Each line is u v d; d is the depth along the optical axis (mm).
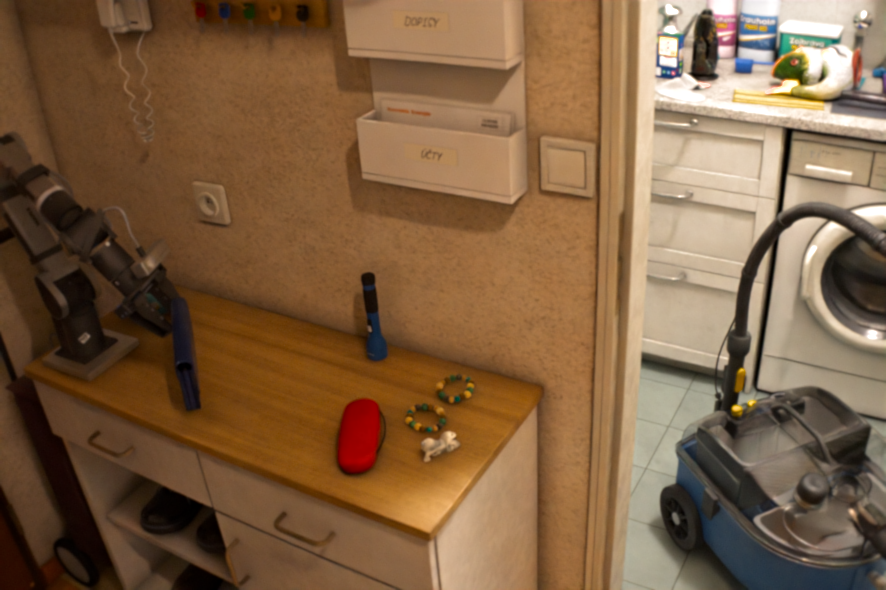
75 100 1720
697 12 2658
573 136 1200
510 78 1199
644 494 2237
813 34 2349
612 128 1152
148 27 1494
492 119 1238
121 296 1972
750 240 2330
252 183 1568
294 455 1321
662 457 2358
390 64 1287
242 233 1647
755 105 2184
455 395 1433
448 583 1276
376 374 1498
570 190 1232
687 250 2444
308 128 1437
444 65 1242
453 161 1253
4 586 1902
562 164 1218
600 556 1561
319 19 1299
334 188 1472
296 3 1306
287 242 1595
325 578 1380
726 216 2334
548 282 1342
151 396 1475
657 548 2068
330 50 1337
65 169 1852
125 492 1849
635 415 1485
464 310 1456
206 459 1387
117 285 1416
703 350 2574
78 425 1579
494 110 1237
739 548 1818
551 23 1135
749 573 1805
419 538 1194
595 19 1101
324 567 1364
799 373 2473
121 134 1694
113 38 1503
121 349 1585
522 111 1215
